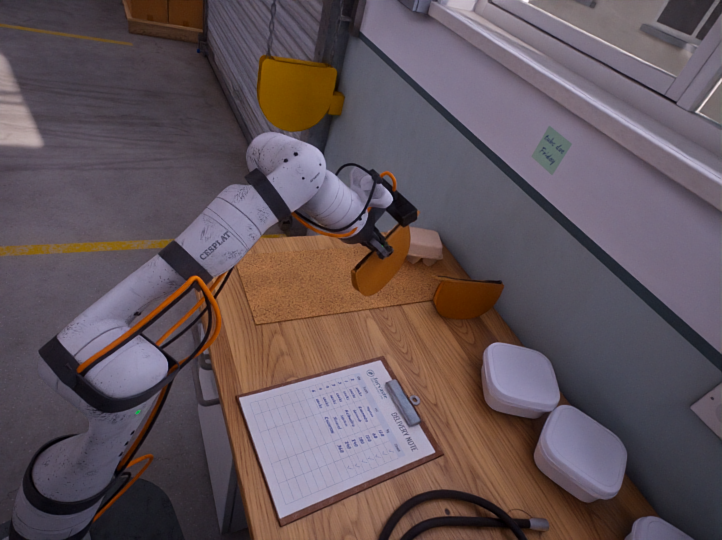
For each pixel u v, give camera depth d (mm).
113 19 3925
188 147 2747
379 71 1582
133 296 502
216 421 1132
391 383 881
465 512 748
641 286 844
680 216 776
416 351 984
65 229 1990
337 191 637
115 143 2572
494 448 855
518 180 1077
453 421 875
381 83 1577
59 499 522
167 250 510
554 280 1013
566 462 792
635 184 837
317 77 1729
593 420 881
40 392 1449
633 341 867
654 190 809
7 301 1657
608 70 987
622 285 876
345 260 1147
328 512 691
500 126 1113
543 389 896
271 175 533
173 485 1350
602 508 823
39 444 1339
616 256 881
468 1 1297
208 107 3202
